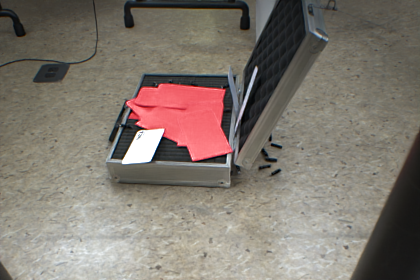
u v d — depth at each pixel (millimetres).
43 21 1574
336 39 1361
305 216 836
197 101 1010
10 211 885
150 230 830
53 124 1101
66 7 1659
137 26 1503
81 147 1026
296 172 927
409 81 1165
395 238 198
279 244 791
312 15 674
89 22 1547
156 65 1296
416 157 170
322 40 636
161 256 784
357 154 960
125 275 758
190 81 1107
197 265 766
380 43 1327
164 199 888
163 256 784
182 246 798
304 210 848
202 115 970
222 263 766
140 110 1009
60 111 1142
